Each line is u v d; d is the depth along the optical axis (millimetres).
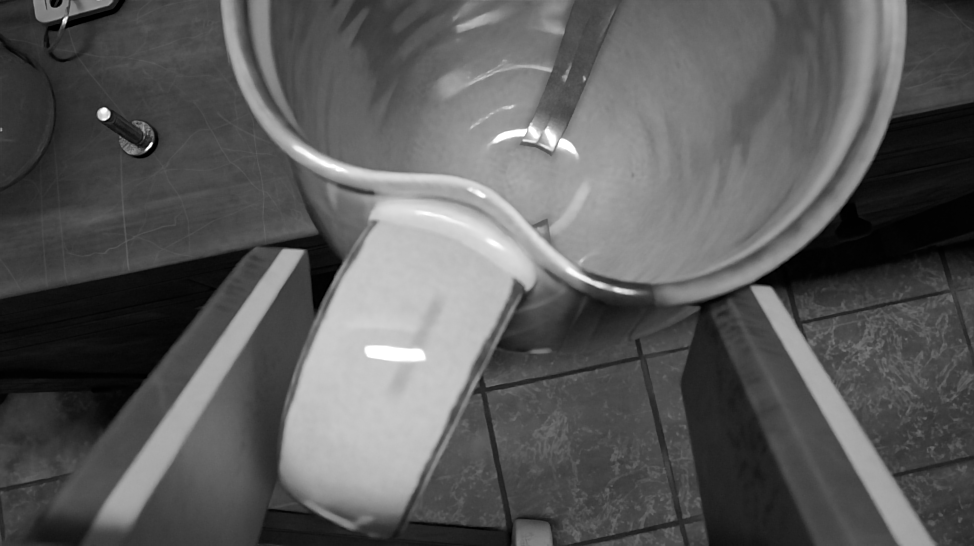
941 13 287
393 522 87
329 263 462
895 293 1133
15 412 1114
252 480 87
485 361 83
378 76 159
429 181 90
